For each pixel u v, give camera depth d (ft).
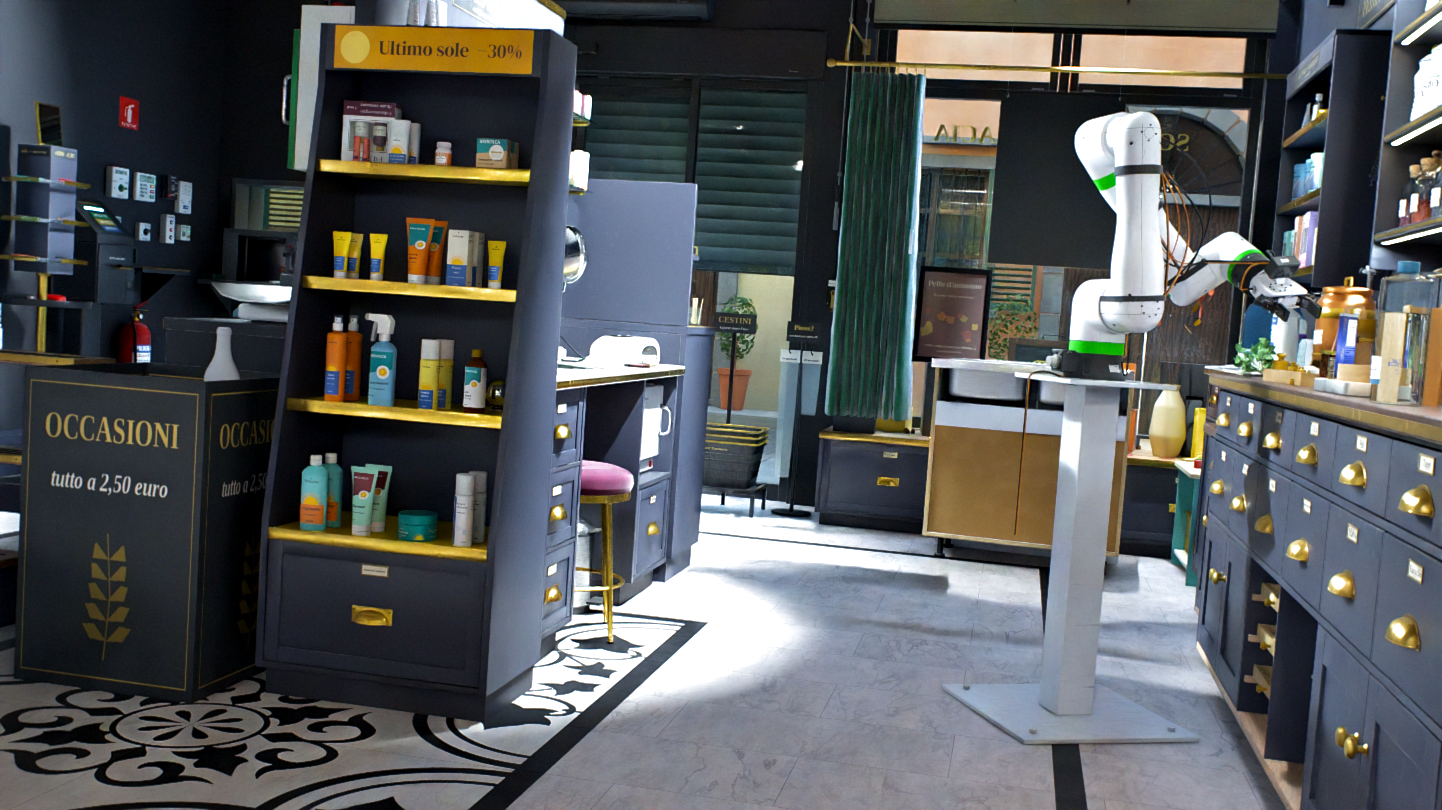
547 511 11.334
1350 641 7.654
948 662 13.326
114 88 22.720
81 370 10.476
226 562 10.699
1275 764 9.655
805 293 23.689
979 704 11.744
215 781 8.820
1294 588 9.222
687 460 16.578
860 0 23.176
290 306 10.760
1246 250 11.367
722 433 22.054
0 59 20.188
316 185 10.902
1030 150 22.477
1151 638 15.051
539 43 10.508
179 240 24.795
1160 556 20.740
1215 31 21.911
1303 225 16.642
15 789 8.452
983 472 18.967
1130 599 17.249
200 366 12.071
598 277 16.199
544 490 11.217
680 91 24.192
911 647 13.843
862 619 14.995
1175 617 16.306
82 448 10.483
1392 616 6.871
